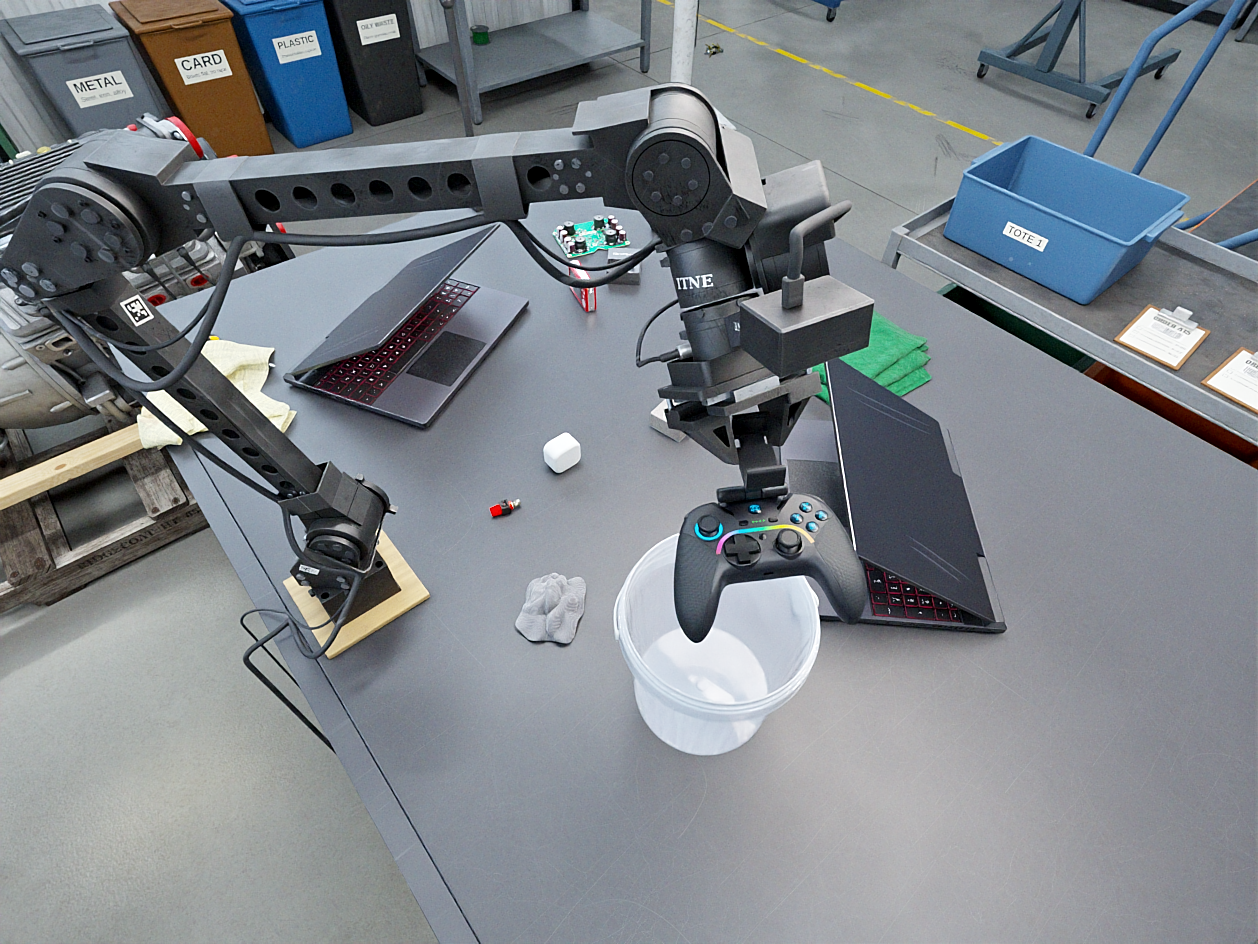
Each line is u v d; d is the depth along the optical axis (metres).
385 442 1.086
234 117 3.245
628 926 0.688
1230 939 0.698
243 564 0.942
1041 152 1.578
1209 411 1.222
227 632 1.834
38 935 1.411
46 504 2.057
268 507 1.000
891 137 3.793
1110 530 1.016
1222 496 1.063
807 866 0.726
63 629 1.828
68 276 0.492
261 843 1.522
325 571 0.767
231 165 0.467
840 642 0.889
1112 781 0.790
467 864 0.718
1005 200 1.426
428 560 0.950
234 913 1.440
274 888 1.469
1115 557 0.986
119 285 0.552
